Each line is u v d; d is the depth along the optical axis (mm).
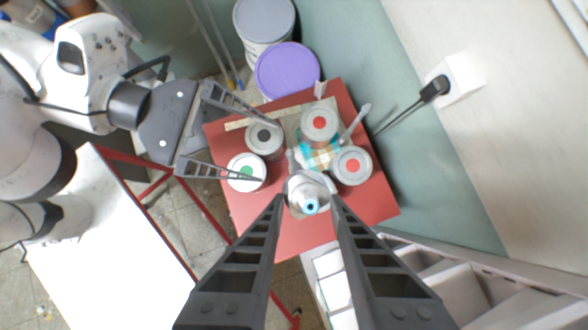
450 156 523
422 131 587
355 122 547
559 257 370
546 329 300
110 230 788
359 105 900
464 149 477
